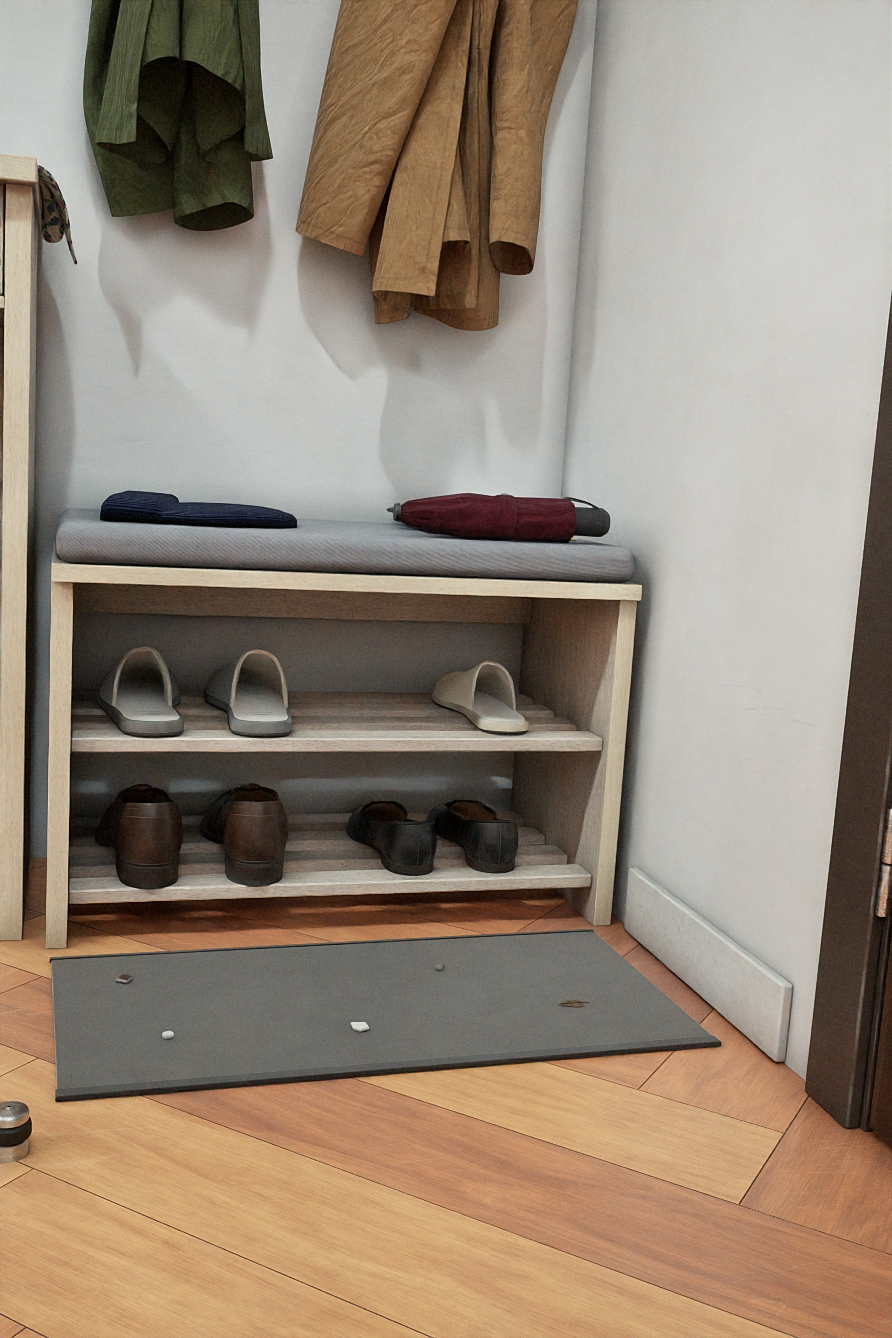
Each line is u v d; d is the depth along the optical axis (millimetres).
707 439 1432
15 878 1437
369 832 1658
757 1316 876
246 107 1513
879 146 1136
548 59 1706
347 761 1832
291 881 1517
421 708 1706
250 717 1497
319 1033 1251
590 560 1521
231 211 1630
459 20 1574
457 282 1659
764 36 1328
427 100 1585
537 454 1835
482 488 1821
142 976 1359
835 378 1195
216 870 1568
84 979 1342
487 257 1688
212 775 1783
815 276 1230
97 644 1714
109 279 1646
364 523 1731
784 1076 1232
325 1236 935
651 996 1388
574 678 1680
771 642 1296
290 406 1732
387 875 1560
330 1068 1180
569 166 1781
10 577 1385
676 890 1486
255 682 1727
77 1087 1117
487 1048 1241
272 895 1504
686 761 1468
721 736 1391
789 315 1274
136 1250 906
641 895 1547
